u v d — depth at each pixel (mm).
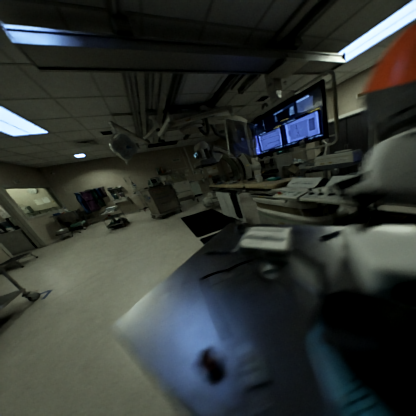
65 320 1266
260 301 308
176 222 3449
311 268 276
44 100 1980
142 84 2012
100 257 2413
